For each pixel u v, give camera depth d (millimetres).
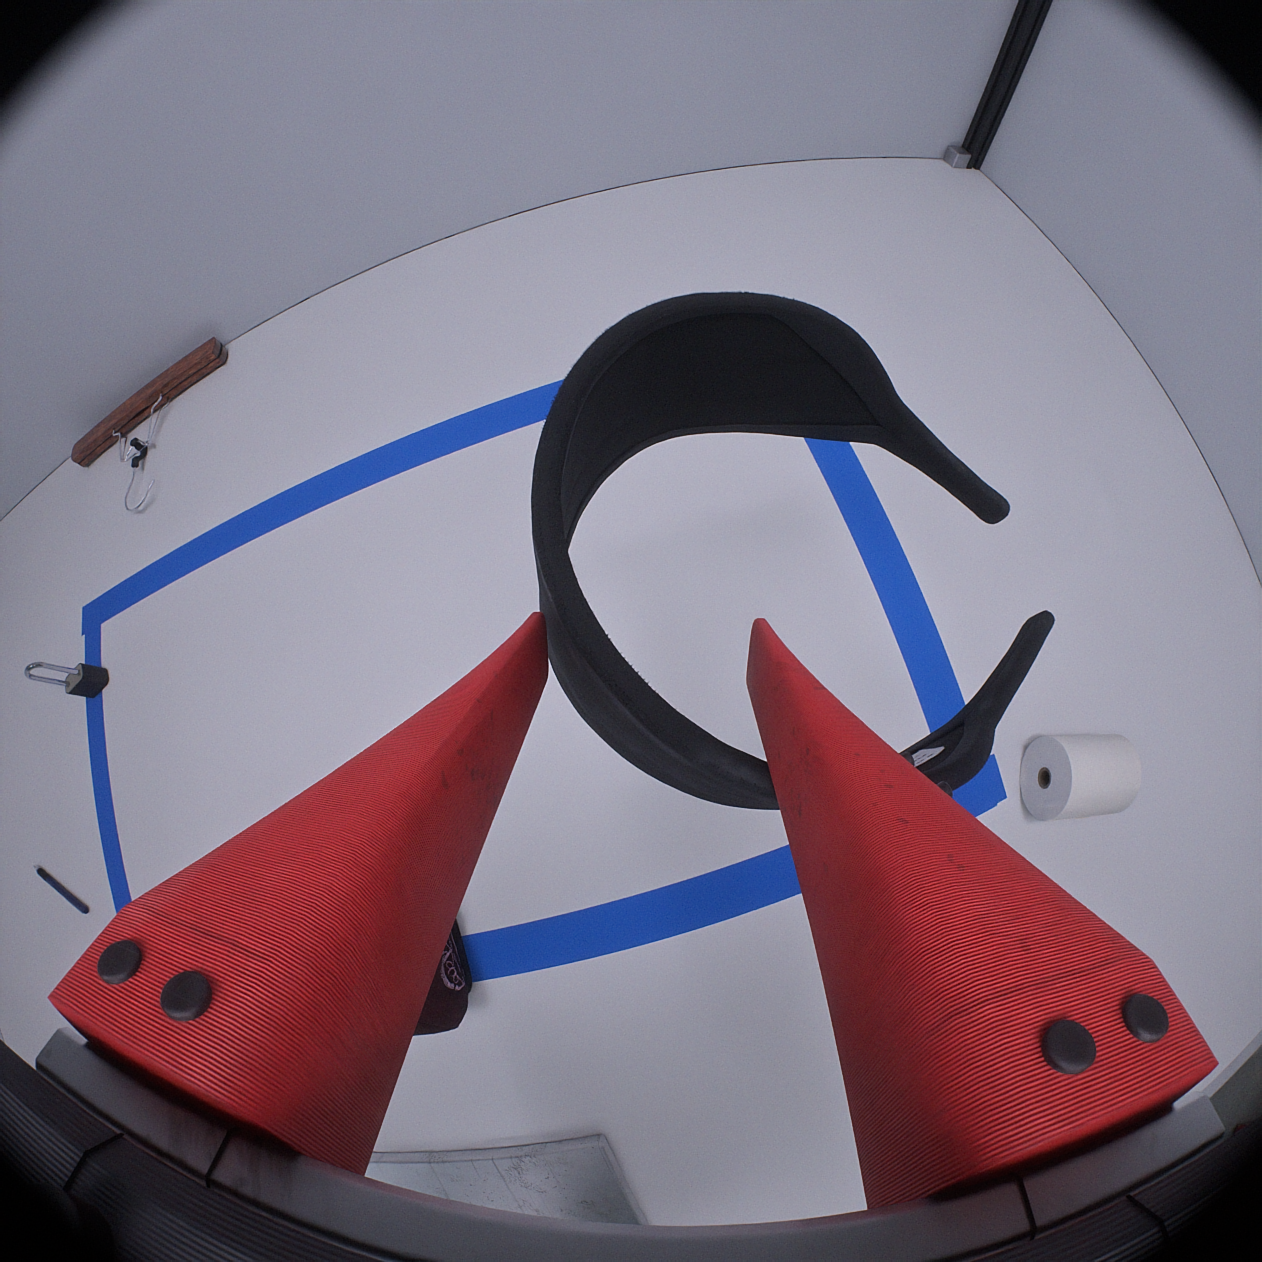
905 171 525
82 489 502
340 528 443
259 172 348
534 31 313
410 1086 330
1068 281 470
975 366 442
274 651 422
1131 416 421
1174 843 323
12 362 345
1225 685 348
